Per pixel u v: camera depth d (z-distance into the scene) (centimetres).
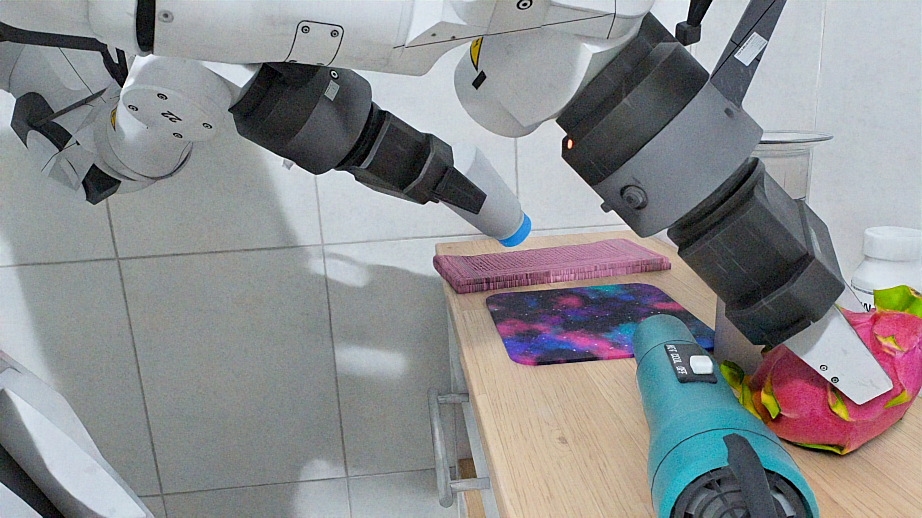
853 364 34.9
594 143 35.0
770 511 25.0
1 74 61.7
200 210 98.0
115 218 97.1
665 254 86.4
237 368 104.8
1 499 45.1
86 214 96.6
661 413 35.9
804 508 28.4
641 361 44.9
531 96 37.0
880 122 61.1
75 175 61.2
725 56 34.0
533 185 101.8
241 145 96.2
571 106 35.9
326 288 103.0
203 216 98.3
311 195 99.0
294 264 101.4
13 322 99.6
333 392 107.3
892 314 36.5
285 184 98.2
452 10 30.2
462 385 79.5
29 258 97.4
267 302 102.5
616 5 31.9
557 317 64.6
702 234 35.5
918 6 55.7
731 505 28.8
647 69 33.7
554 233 104.1
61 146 60.4
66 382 102.7
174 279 100.2
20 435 53.8
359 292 103.5
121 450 106.4
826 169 69.4
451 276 77.4
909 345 35.6
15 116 62.9
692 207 34.3
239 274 101.0
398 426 110.0
